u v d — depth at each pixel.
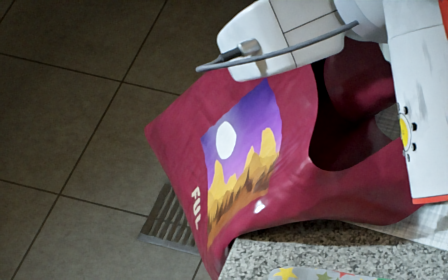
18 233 2.124
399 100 0.728
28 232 2.125
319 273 0.971
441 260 0.979
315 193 0.956
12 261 2.088
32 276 2.068
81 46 2.395
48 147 2.241
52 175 2.201
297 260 0.983
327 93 1.086
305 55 0.828
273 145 1.016
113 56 2.377
